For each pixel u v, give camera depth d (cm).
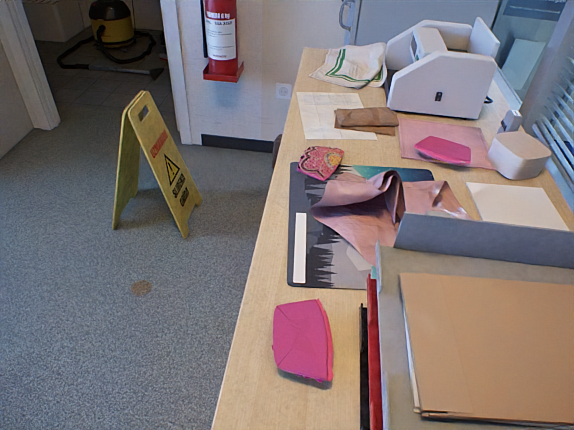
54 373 142.8
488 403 36.5
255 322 58.5
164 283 174.6
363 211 75.7
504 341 41.4
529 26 179.9
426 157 91.3
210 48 197.9
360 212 75.5
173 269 180.4
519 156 83.7
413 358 39.7
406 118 103.9
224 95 229.8
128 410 135.2
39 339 152.0
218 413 48.9
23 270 175.2
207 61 217.8
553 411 36.2
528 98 106.6
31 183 218.1
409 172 86.8
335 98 110.5
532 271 50.3
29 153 237.9
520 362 39.7
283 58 212.3
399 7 133.2
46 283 170.9
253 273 65.0
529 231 47.8
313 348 53.3
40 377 141.4
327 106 106.9
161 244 190.9
